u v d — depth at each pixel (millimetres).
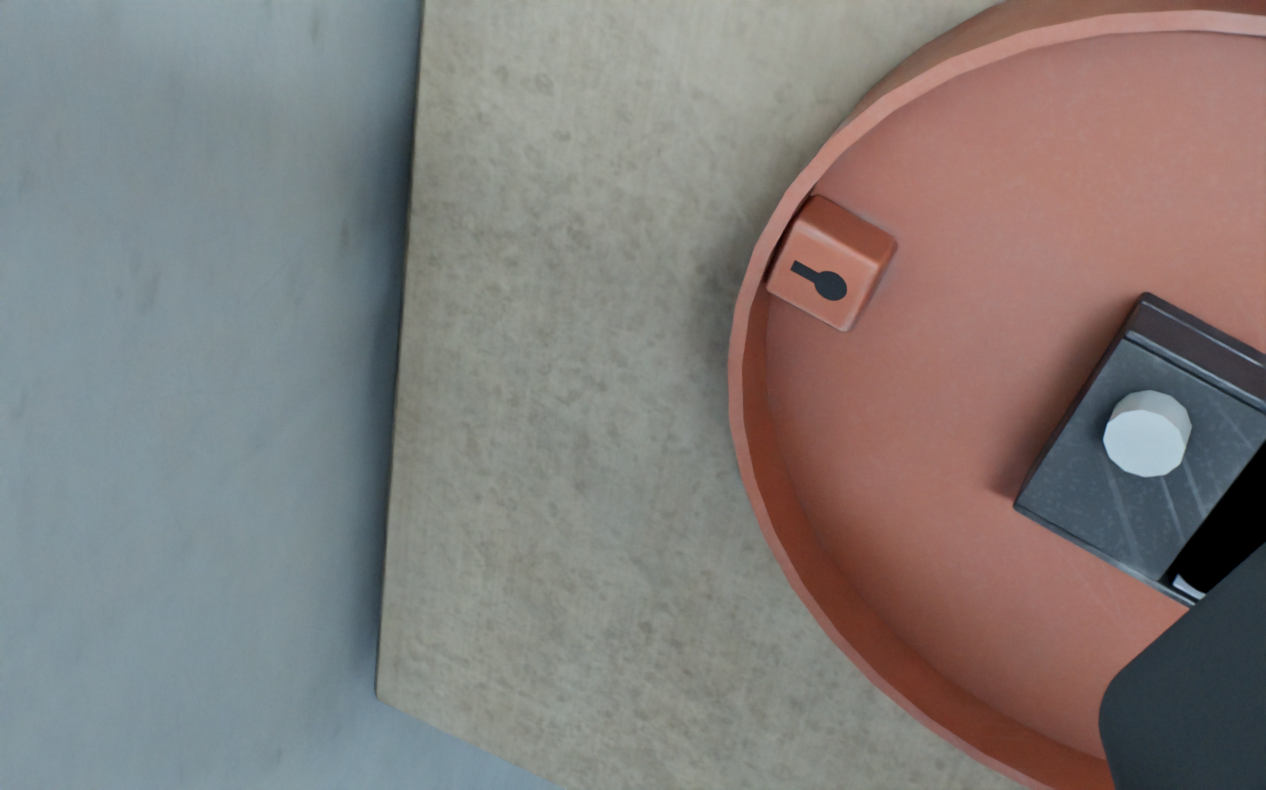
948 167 417
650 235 486
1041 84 396
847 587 497
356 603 635
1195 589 425
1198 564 422
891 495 476
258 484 524
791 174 457
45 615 440
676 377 509
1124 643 468
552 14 462
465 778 856
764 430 475
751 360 459
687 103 459
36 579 430
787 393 473
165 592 495
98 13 370
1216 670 103
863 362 457
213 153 433
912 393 455
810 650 543
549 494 556
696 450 520
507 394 541
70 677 463
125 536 462
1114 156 398
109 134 390
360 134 501
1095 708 484
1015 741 493
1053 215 412
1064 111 397
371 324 557
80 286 401
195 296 450
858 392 462
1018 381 440
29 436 404
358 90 490
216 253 452
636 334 507
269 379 506
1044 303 425
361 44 482
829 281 429
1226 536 414
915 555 483
